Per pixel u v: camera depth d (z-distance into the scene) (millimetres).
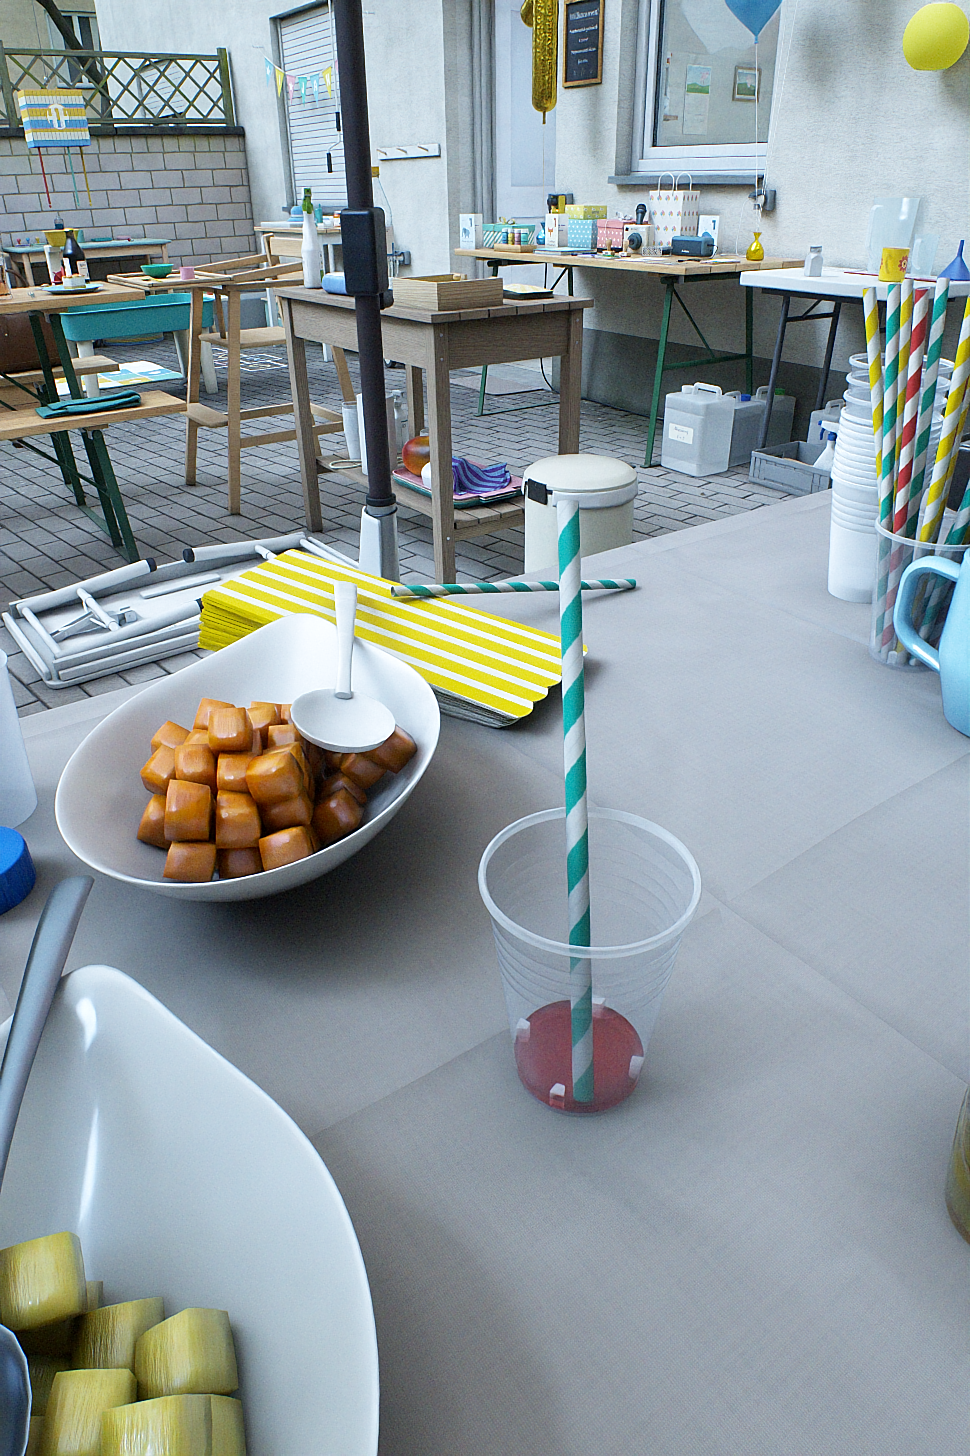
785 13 3325
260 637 524
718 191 3820
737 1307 258
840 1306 258
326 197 6598
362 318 1734
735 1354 247
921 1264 267
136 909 407
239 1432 210
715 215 3870
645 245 3779
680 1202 287
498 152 5314
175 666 2239
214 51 7191
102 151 6696
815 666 602
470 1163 300
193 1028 349
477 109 5177
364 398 1816
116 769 443
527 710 528
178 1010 357
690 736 528
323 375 5626
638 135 4187
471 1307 260
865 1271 266
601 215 4201
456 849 442
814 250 3070
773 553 783
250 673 514
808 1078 326
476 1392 240
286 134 6758
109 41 9011
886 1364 244
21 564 2870
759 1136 306
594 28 4067
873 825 454
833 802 471
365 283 1687
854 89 3212
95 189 6776
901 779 488
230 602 597
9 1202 260
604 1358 247
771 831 451
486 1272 268
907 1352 246
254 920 401
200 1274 247
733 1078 327
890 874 421
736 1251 272
